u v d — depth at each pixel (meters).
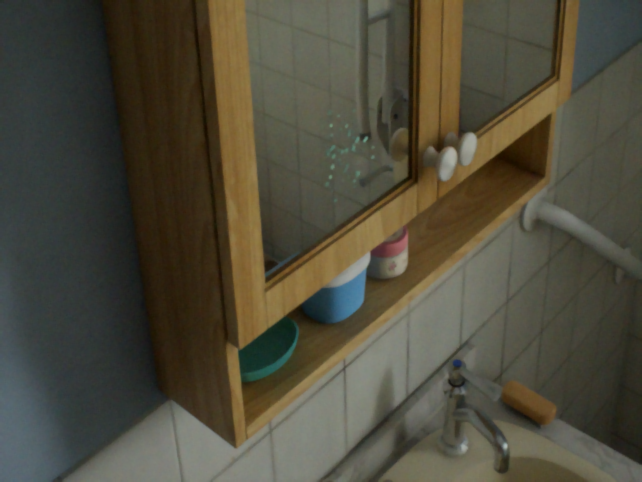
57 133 0.814
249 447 1.175
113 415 0.977
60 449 0.932
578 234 1.606
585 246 1.862
